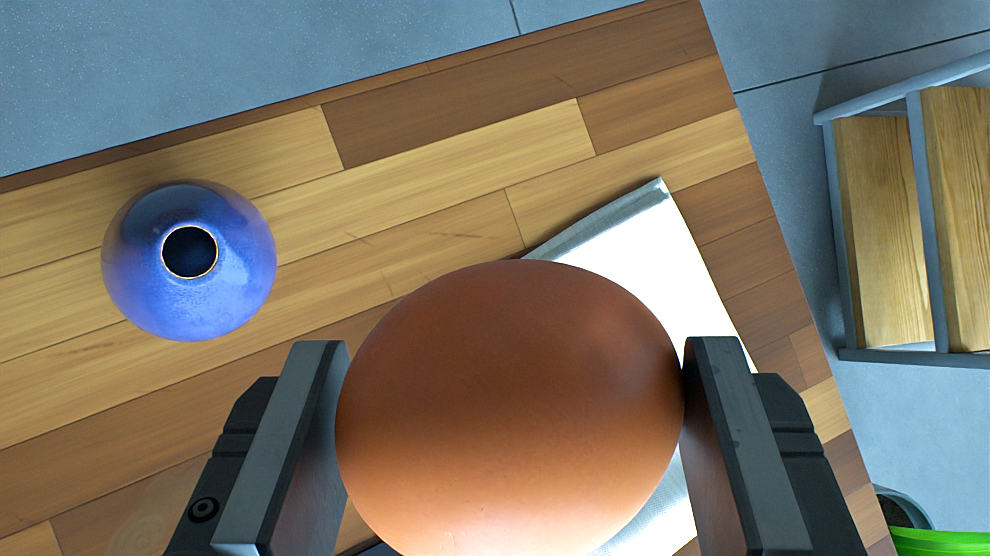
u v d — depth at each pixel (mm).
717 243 485
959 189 1222
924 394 1491
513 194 443
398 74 427
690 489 109
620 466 93
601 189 462
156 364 375
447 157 432
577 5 1319
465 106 438
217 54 1119
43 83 1043
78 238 369
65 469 358
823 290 1435
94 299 368
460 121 436
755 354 487
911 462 1467
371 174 417
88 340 366
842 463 501
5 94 1027
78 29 1062
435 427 87
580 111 462
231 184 393
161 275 285
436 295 99
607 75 470
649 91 478
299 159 405
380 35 1201
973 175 1235
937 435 1493
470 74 441
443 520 88
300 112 408
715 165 489
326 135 411
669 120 481
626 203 464
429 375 90
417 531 90
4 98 1026
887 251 1410
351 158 414
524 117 449
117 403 368
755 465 87
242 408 105
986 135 1252
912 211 1438
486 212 437
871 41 1526
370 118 420
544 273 103
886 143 1432
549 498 88
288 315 397
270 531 83
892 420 1461
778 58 1448
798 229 1429
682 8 492
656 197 469
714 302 474
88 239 370
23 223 362
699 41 494
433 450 87
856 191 1399
